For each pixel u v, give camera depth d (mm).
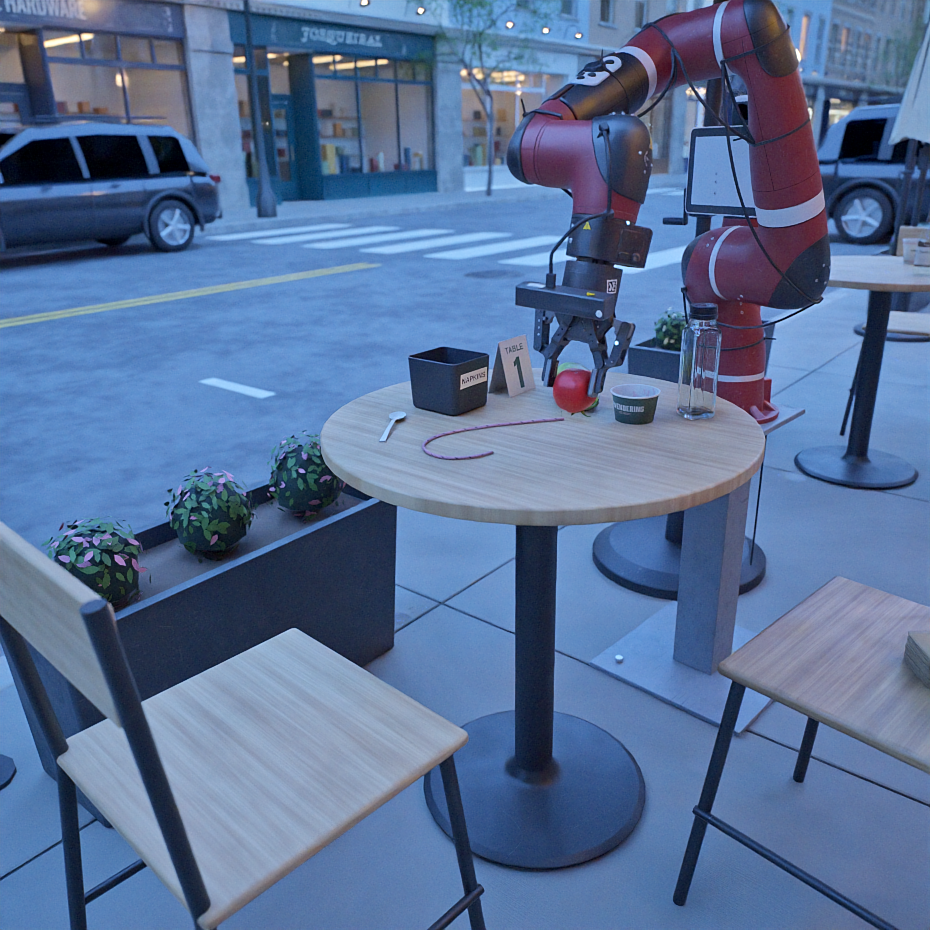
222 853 882
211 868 863
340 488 1911
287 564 1695
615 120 1015
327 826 914
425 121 22964
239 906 832
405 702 1116
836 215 10814
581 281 1052
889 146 10284
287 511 1920
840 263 2983
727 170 1586
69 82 17897
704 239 1542
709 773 1247
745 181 1558
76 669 755
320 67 22738
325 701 1121
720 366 1658
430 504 1061
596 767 1607
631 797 1538
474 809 1514
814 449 3246
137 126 11028
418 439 1271
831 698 1105
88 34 15619
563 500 1041
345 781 978
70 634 738
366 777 984
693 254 1557
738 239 1482
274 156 18760
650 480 1097
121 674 685
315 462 1836
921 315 3476
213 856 878
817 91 43596
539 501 1040
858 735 1048
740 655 1202
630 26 28538
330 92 23278
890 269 2822
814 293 1422
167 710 1110
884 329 2892
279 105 19414
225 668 1198
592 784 1563
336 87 23402
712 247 1517
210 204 11809
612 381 1560
